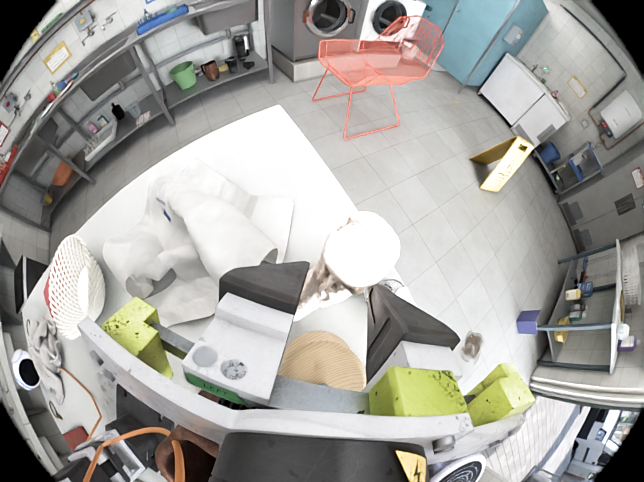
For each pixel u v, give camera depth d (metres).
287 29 1.129
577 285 1.105
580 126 1.021
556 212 1.648
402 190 1.357
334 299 0.126
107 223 0.271
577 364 0.618
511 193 1.540
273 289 0.063
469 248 1.299
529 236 1.432
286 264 0.099
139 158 1.238
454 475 0.099
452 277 1.224
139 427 0.152
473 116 1.819
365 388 0.071
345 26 1.165
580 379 0.504
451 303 1.175
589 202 1.158
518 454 0.749
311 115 1.473
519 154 1.081
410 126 1.565
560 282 1.357
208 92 1.493
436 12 1.287
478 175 1.519
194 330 0.250
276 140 0.349
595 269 1.074
